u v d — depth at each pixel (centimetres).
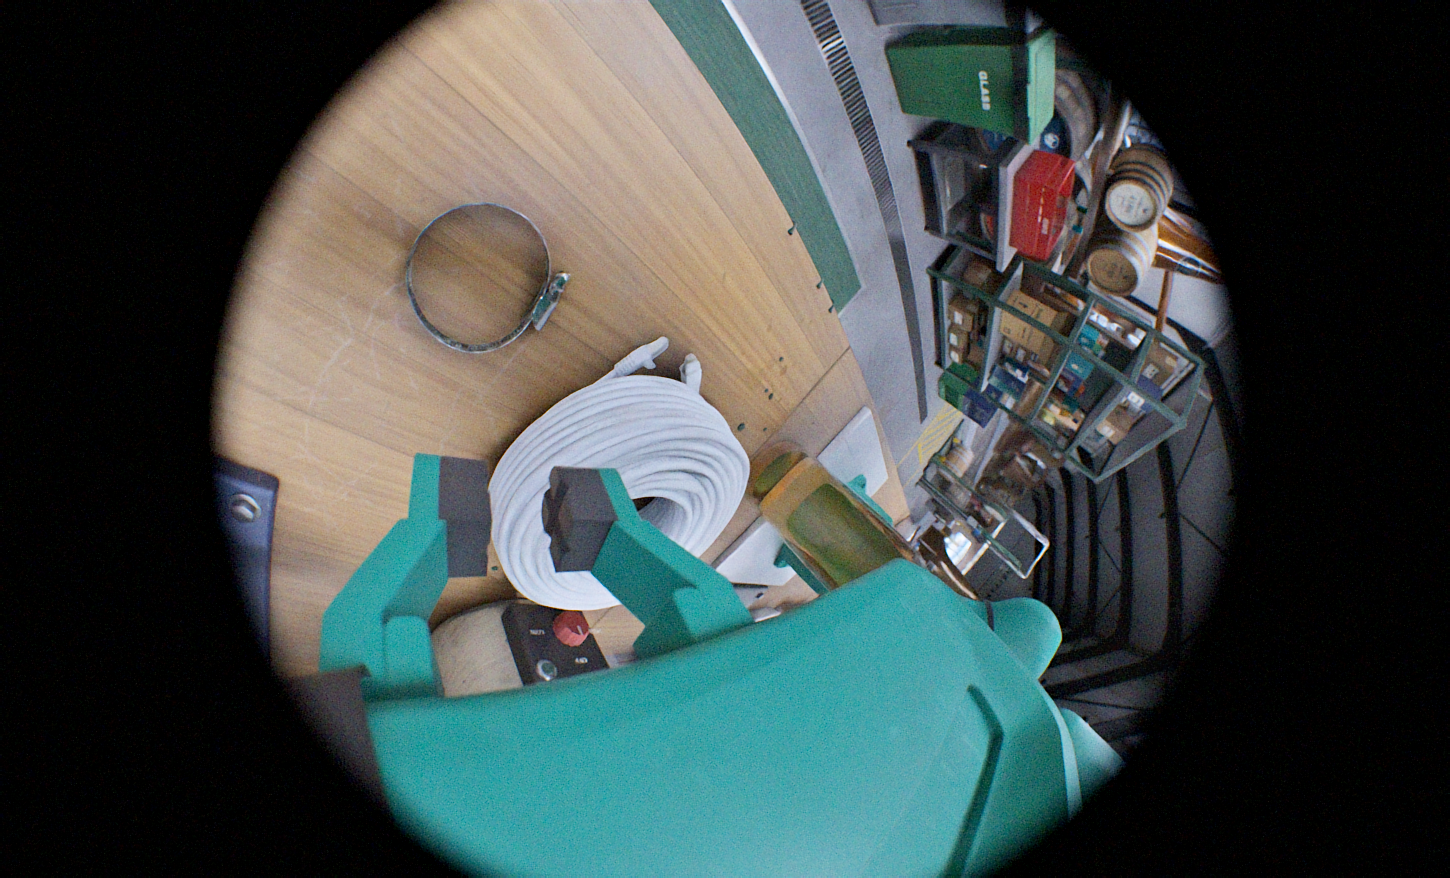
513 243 12.8
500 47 7.2
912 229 162.2
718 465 21.1
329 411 10.6
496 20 6.4
